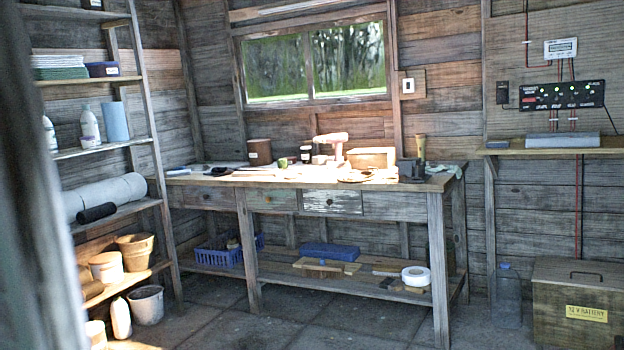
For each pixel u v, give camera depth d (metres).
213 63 3.452
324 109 3.054
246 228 2.879
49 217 0.764
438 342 2.444
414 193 2.325
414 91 2.738
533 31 2.405
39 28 2.618
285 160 2.978
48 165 0.748
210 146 3.631
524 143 2.377
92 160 2.903
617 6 2.233
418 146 2.660
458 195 2.721
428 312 2.815
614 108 2.320
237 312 3.039
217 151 3.612
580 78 2.356
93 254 2.917
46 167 0.746
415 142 2.868
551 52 2.359
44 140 0.742
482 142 2.690
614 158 2.421
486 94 2.570
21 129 0.726
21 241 0.730
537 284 2.354
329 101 3.050
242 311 3.049
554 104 2.400
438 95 2.746
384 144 2.964
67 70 2.437
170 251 3.038
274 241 3.545
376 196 2.424
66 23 2.748
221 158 3.614
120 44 3.071
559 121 2.438
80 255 2.841
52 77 2.367
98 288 2.590
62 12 2.411
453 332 2.582
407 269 2.717
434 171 2.485
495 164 2.559
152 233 3.033
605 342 2.272
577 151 2.120
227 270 3.105
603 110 2.342
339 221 3.237
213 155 3.642
